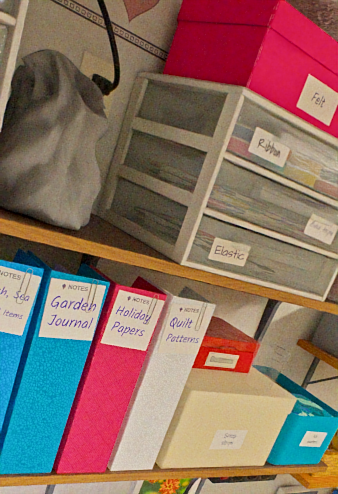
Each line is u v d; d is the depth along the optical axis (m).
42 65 0.705
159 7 0.922
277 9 0.748
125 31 0.913
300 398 1.339
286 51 0.791
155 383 0.941
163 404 0.976
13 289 0.724
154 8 0.919
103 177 1.015
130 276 1.147
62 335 0.799
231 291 1.313
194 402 1.011
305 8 0.917
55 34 0.863
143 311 0.849
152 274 1.173
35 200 0.692
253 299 1.363
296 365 1.577
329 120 0.899
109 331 0.835
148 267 0.813
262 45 0.766
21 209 0.707
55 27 0.859
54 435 0.882
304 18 0.778
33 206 0.703
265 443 1.193
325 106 0.880
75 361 0.835
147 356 0.916
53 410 0.858
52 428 0.874
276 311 1.397
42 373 0.815
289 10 0.759
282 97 0.826
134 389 0.940
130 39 0.923
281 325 1.462
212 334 1.115
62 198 0.713
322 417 1.254
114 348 0.857
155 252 0.859
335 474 1.563
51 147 0.698
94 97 0.733
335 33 0.978
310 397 1.396
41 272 0.735
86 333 0.819
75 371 0.844
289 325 1.479
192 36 0.872
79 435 0.906
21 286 0.727
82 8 0.864
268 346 1.476
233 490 1.714
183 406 1.008
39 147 0.685
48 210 0.710
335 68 0.851
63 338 0.805
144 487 1.468
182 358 0.946
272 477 1.344
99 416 0.908
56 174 0.696
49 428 0.870
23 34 0.841
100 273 0.843
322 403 1.367
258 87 0.794
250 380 1.172
